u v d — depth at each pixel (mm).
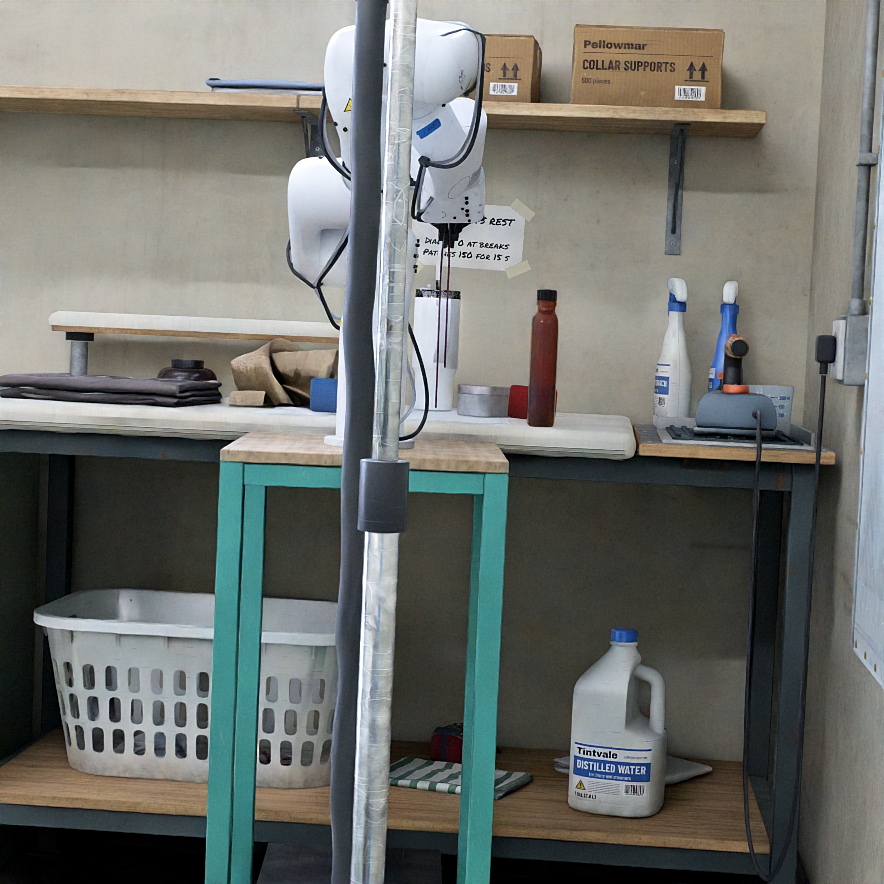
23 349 3572
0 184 3557
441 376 3252
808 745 3120
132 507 3571
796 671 2882
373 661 1321
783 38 3417
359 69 1335
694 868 2917
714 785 3261
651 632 3500
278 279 3522
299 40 3493
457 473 2427
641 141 3450
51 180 3548
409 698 3547
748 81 3427
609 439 2853
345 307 1365
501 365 3496
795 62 3418
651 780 3014
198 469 3556
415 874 2660
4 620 3398
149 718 3105
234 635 2434
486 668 2441
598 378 3481
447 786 3119
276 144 3508
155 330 3404
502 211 3477
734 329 3358
